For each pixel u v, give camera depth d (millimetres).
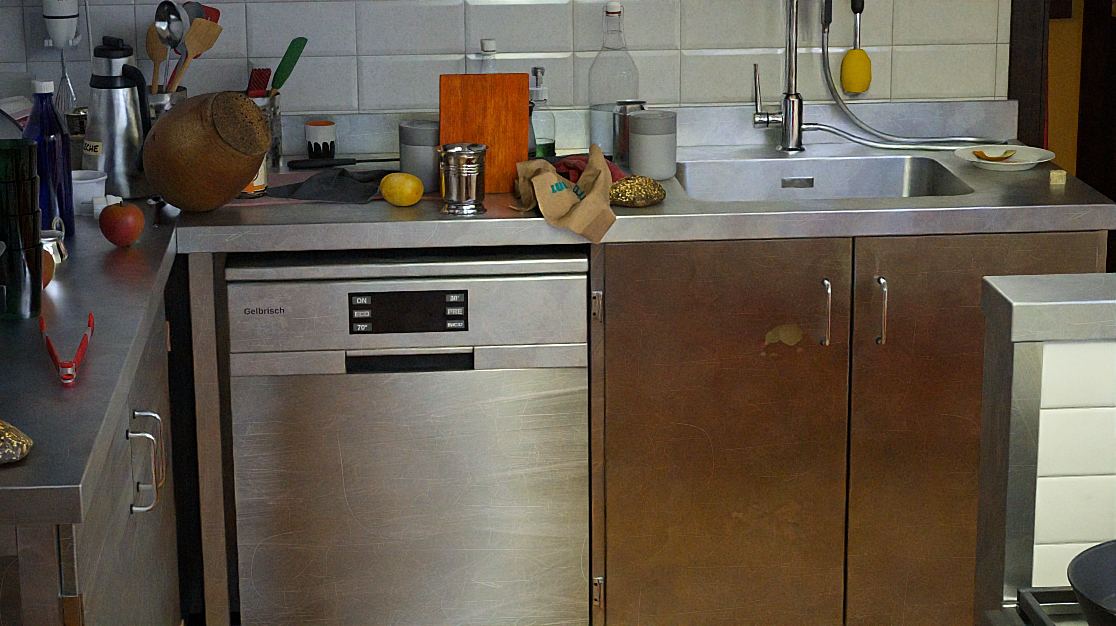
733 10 4386
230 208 3889
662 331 3883
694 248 3853
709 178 4285
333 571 3945
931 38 4430
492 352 3872
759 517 3979
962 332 3927
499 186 3988
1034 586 2345
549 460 3931
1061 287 2322
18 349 3028
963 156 4192
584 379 3904
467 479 3923
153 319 3342
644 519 3963
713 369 3907
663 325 3881
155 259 3527
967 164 4217
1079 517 2330
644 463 3938
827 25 4324
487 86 3941
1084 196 3930
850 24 4410
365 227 3779
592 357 3906
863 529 4000
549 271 3849
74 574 2558
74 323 3156
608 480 3940
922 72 4444
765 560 3999
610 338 3879
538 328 3865
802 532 3992
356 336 3843
